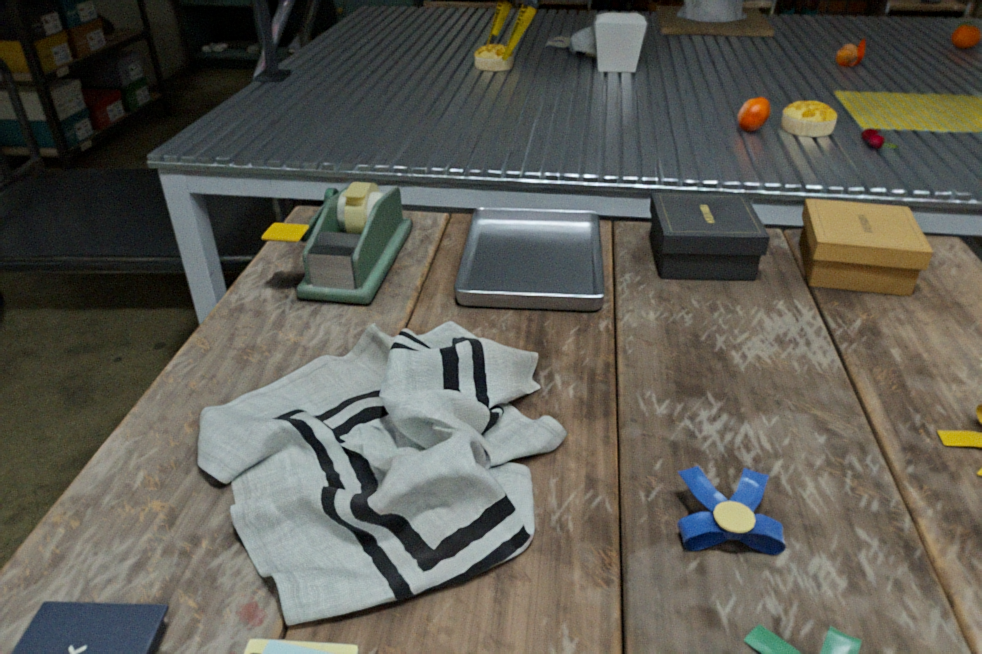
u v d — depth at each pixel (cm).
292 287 65.8
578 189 119.3
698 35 195.7
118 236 214.0
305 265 62.1
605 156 123.7
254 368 55.9
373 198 67.5
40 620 36.3
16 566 40.9
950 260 69.0
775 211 116.7
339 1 439.1
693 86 159.4
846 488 45.3
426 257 70.2
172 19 459.5
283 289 65.5
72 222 222.0
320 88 157.6
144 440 49.3
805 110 130.1
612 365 55.9
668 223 65.5
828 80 160.0
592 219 74.4
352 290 62.6
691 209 67.9
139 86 369.0
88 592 39.5
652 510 43.9
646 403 52.1
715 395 52.8
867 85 159.0
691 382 54.1
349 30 206.1
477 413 47.5
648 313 61.8
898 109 142.8
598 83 159.3
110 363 212.0
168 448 48.7
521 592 39.3
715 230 64.3
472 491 41.3
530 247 70.9
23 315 233.5
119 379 205.8
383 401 48.5
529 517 42.7
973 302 62.9
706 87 160.5
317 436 47.0
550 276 66.3
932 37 192.3
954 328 59.7
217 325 60.8
